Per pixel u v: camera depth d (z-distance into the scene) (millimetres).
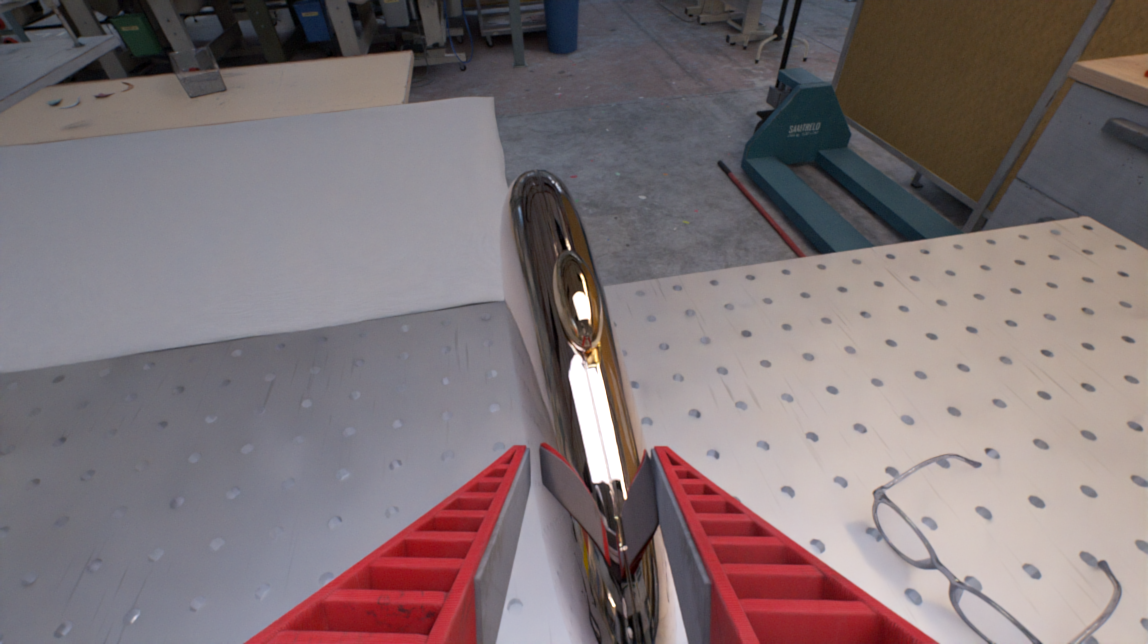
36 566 444
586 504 125
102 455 525
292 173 1082
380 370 594
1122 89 1073
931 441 493
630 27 4686
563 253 149
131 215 983
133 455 524
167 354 630
